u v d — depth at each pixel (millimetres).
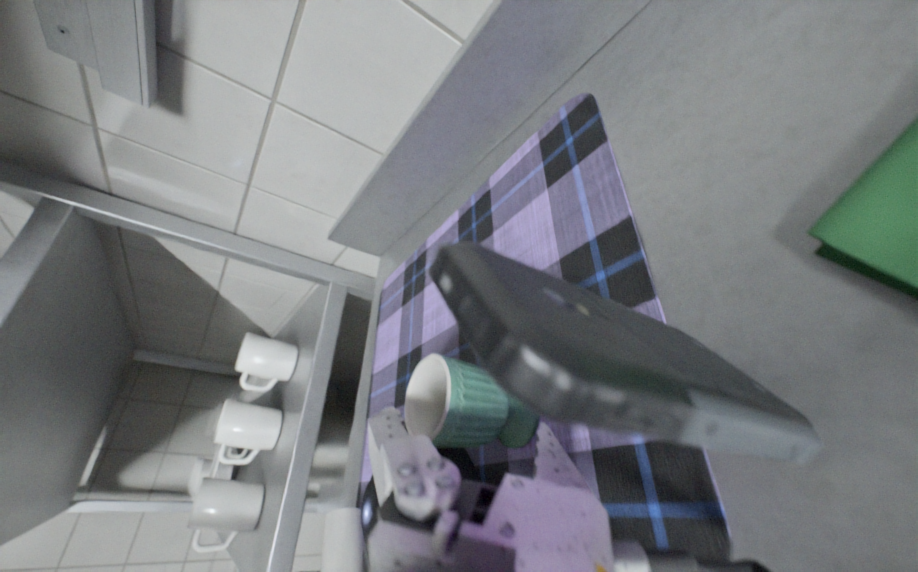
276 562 463
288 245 601
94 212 483
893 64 138
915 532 105
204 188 486
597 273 220
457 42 303
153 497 1202
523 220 294
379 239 529
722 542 137
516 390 67
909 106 131
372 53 315
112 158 446
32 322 467
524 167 315
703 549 141
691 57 212
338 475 1199
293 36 307
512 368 67
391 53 314
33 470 656
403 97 350
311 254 623
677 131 205
